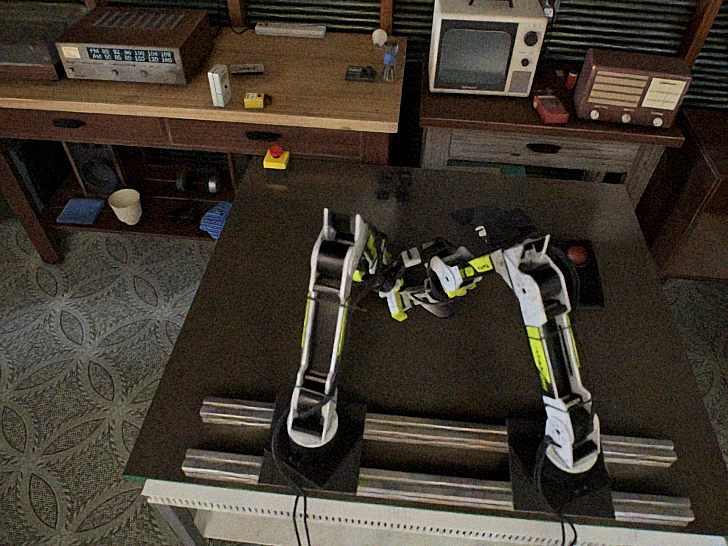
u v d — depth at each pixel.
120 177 2.352
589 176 2.442
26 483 1.753
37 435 1.870
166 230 2.309
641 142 1.827
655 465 1.083
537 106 1.881
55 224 2.322
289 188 1.674
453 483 1.015
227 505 1.028
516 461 1.040
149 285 2.360
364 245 0.950
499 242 1.506
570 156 1.939
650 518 0.998
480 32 1.764
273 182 1.693
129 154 2.391
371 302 1.367
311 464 1.013
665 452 1.063
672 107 1.760
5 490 1.735
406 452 1.097
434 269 1.160
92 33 1.797
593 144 1.894
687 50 2.091
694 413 1.169
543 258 0.921
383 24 2.137
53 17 2.337
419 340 1.290
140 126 1.849
